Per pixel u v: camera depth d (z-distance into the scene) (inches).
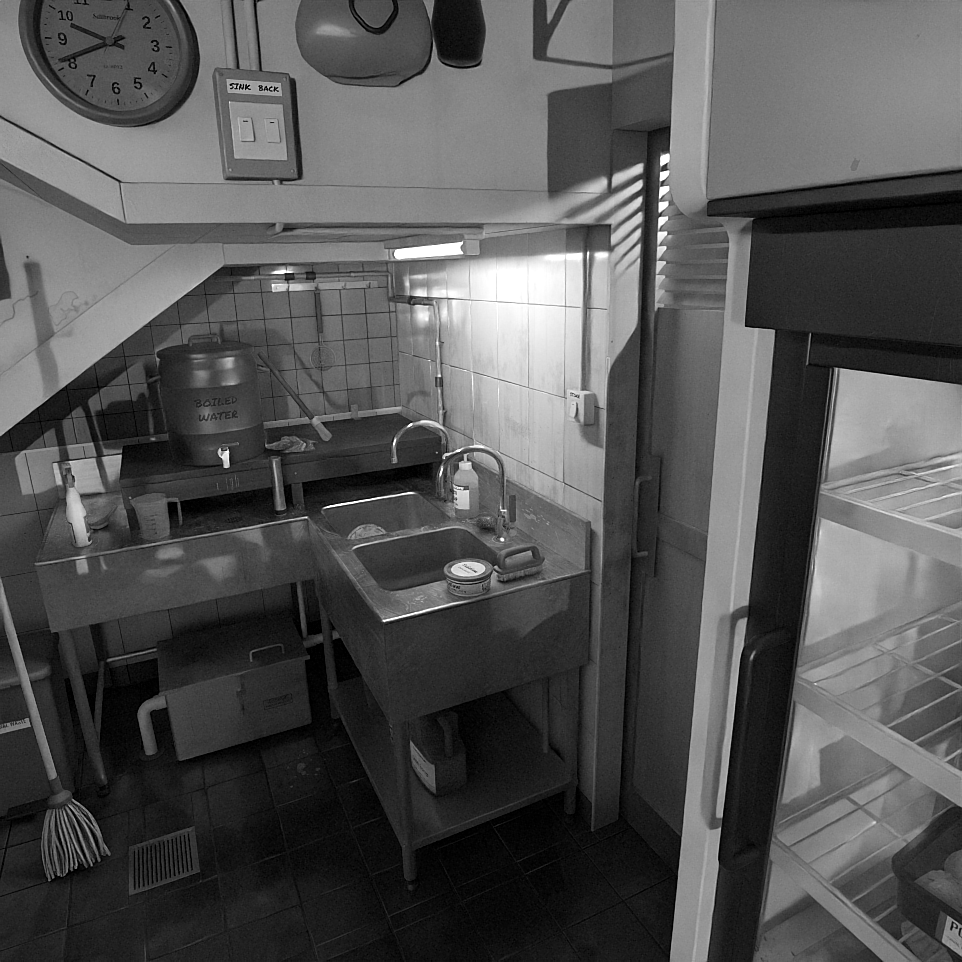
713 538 26.17
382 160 53.50
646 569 73.93
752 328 22.96
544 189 60.23
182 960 68.65
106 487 106.64
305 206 51.05
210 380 89.94
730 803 25.70
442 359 105.43
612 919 72.45
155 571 86.53
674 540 69.08
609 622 76.40
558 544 79.23
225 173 47.22
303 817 87.53
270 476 96.58
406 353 120.09
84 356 75.76
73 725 106.54
